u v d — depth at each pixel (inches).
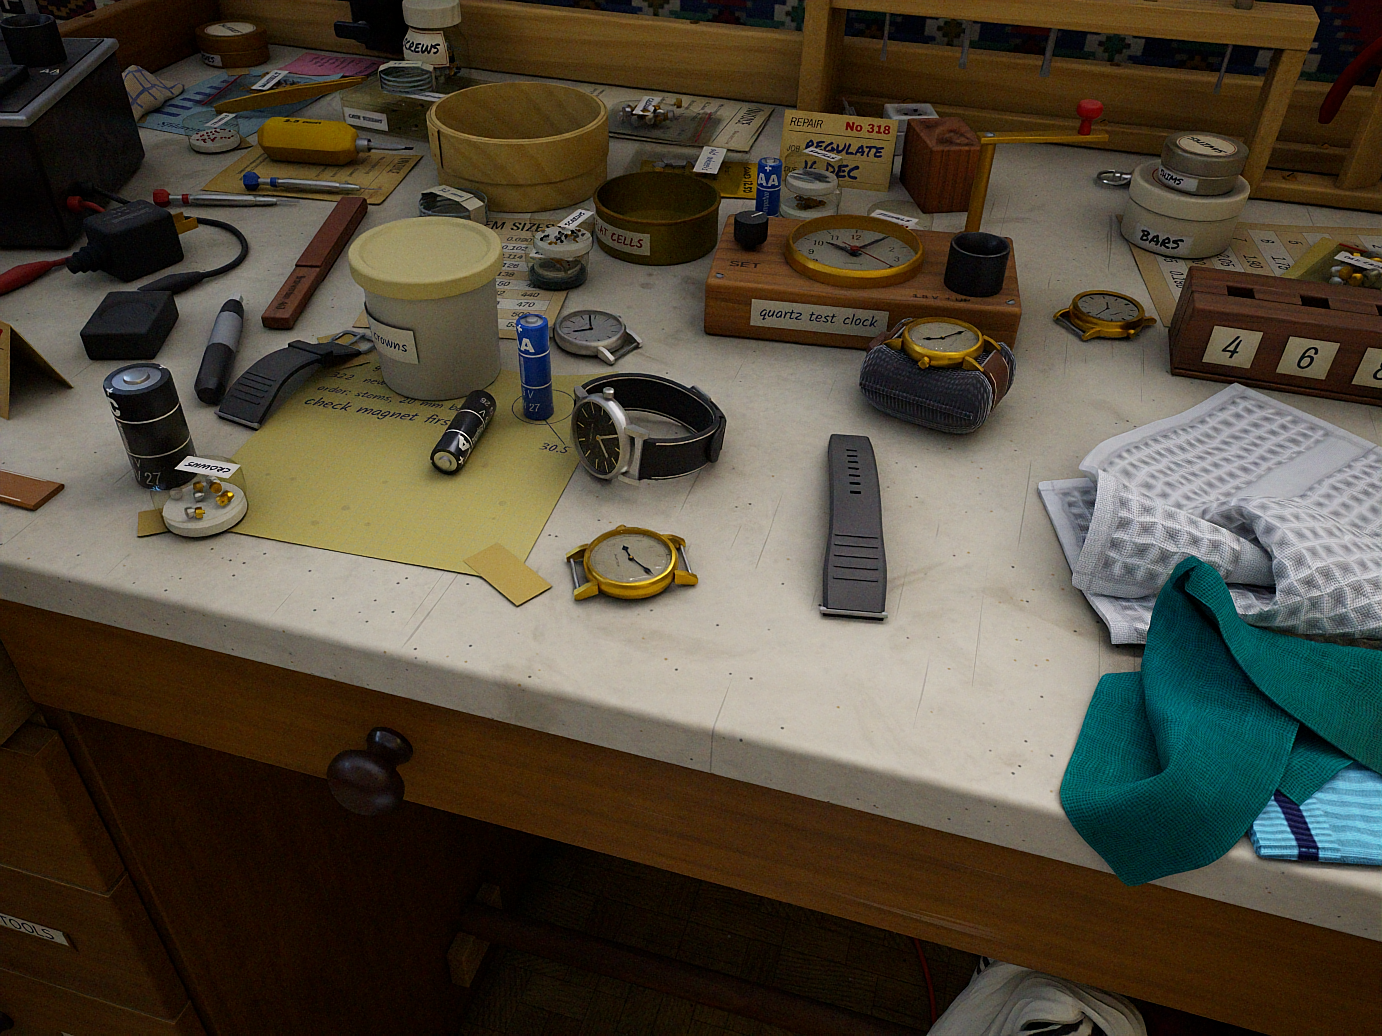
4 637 19.70
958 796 14.70
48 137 25.10
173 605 17.16
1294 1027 16.04
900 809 15.18
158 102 33.09
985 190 23.75
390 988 40.50
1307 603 15.84
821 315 22.88
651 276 25.72
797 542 18.44
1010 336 22.50
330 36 37.57
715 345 23.35
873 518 17.91
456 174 28.05
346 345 22.82
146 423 18.36
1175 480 19.16
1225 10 27.35
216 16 38.05
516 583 17.47
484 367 21.54
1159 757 14.47
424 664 16.28
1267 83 28.43
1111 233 27.92
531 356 20.16
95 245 24.47
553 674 16.06
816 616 17.09
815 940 52.57
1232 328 21.76
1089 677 16.21
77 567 17.66
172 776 25.66
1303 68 31.18
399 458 20.02
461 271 19.95
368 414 21.09
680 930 52.83
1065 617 17.17
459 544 18.19
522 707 16.21
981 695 15.90
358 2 35.09
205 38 35.81
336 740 18.69
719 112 33.99
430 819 40.98
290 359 21.33
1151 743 15.17
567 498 19.25
